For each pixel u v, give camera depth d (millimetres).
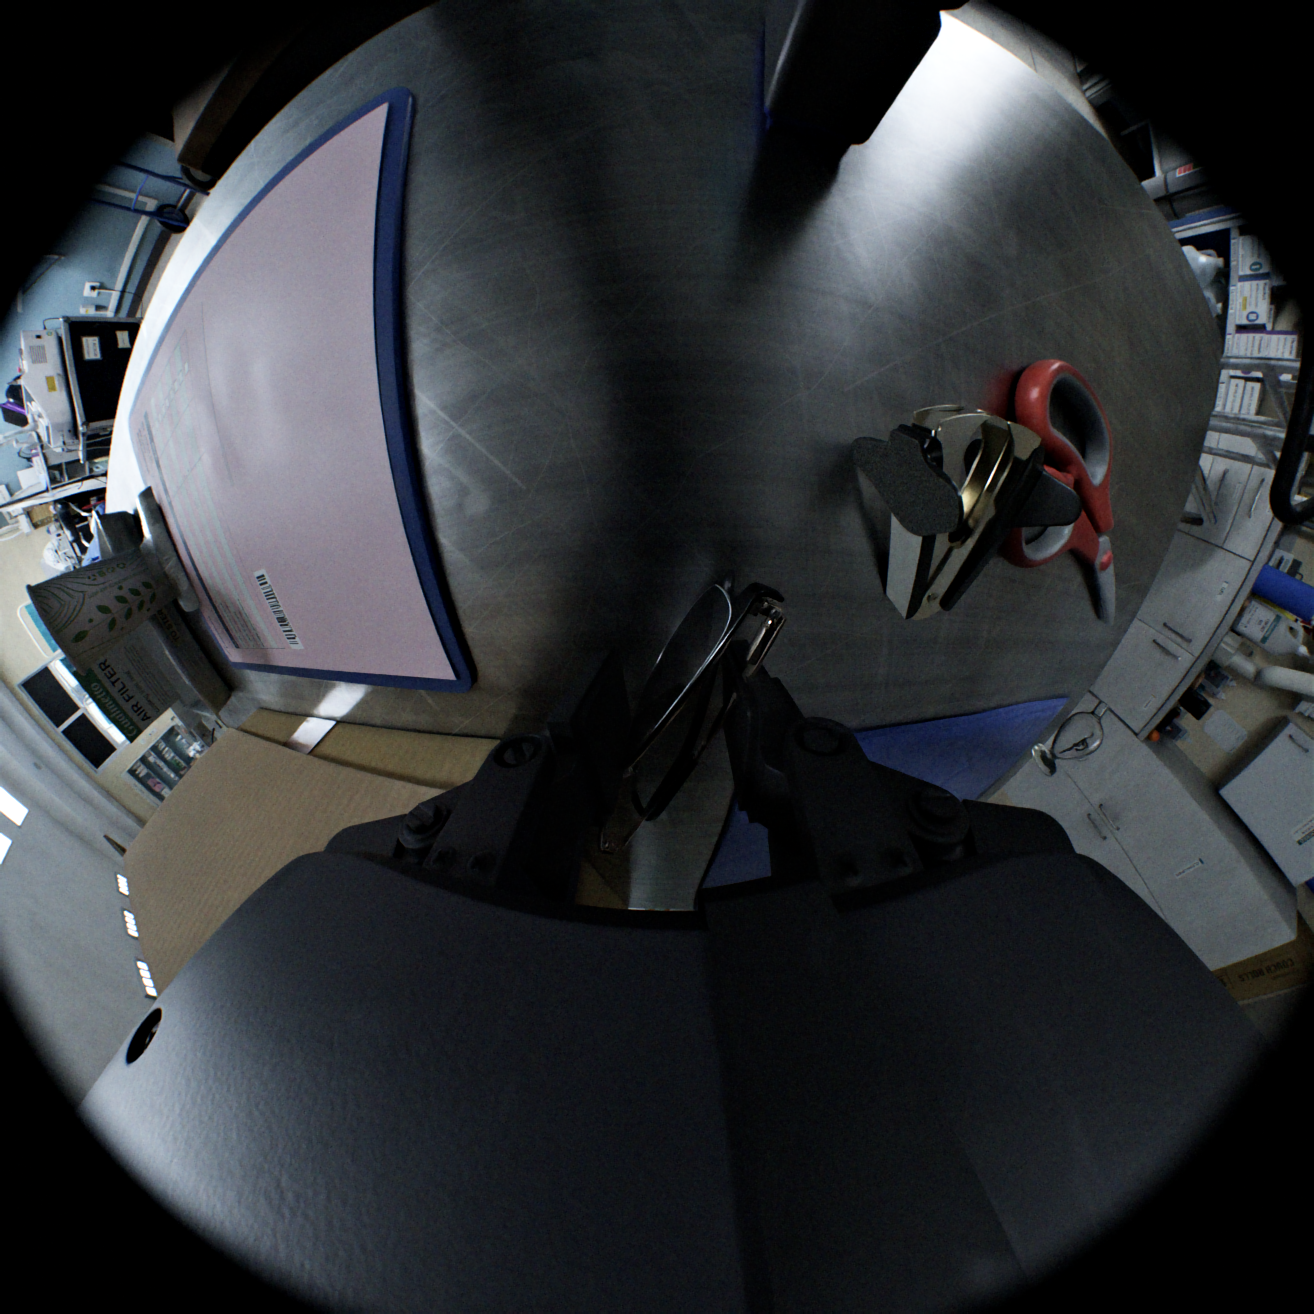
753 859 217
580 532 75
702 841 195
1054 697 110
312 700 127
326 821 73
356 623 87
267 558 66
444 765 113
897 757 128
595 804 60
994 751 137
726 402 54
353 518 64
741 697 57
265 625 87
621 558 79
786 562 78
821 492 65
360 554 71
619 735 79
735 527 73
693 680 54
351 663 100
